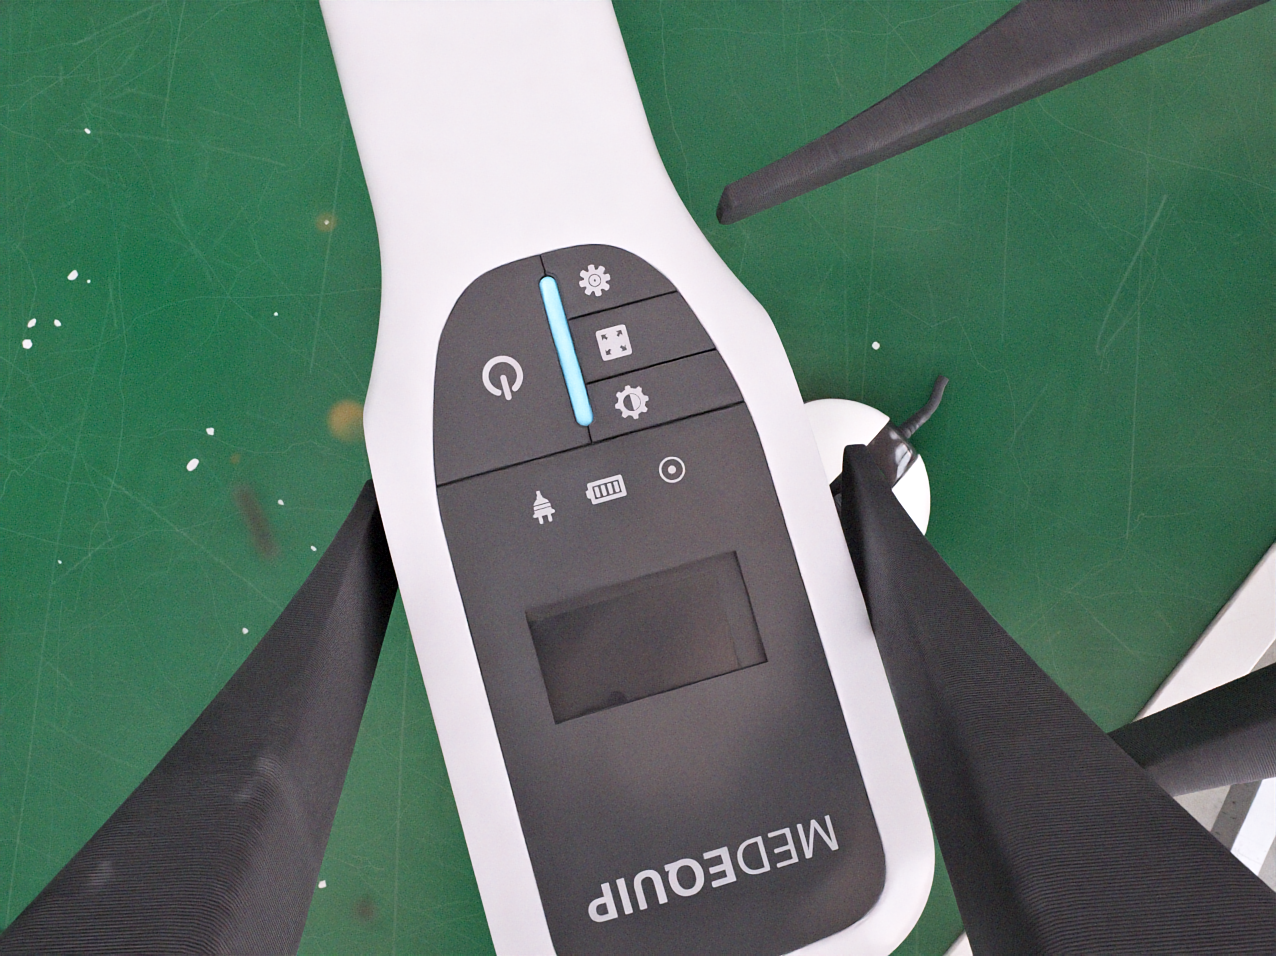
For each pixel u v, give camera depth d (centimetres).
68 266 31.5
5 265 31.3
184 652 31.5
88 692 31.2
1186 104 34.7
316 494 31.9
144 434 31.5
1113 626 34.1
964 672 12.3
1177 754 17.1
